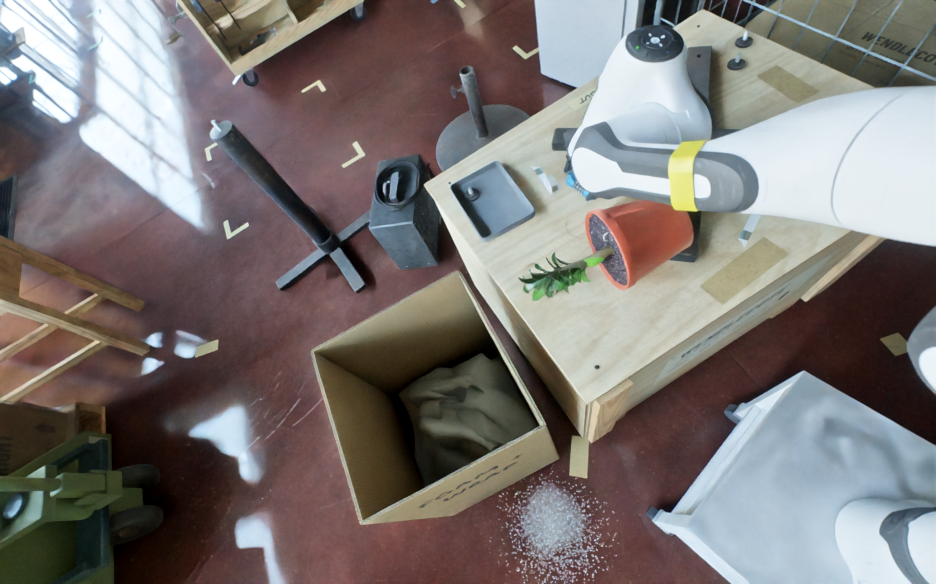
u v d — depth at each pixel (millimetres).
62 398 1831
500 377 1143
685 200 429
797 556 682
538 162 955
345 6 2439
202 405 1622
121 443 1641
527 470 1088
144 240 2185
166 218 2220
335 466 1376
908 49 1145
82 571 1175
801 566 676
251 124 2409
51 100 3281
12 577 1149
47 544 1260
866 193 311
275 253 1888
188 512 1437
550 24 1687
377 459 904
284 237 1919
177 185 2330
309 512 1330
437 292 909
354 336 907
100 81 3211
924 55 1124
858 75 1148
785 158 353
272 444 1470
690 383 1212
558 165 937
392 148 1997
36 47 3889
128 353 1850
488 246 888
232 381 1636
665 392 1219
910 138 288
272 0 2513
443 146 1854
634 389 897
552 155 954
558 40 1719
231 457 1489
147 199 2346
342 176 2001
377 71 2316
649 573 1044
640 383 874
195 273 1969
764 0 1803
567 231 855
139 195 2384
